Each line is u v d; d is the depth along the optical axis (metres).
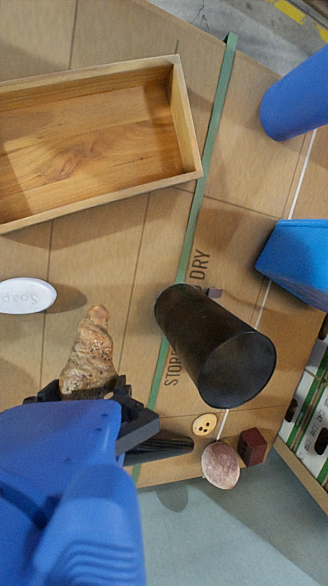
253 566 0.487
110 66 0.252
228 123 0.359
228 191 0.392
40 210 0.309
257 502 0.624
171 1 0.909
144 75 0.277
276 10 1.034
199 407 0.522
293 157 0.410
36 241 0.328
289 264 0.362
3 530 0.075
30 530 0.081
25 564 0.069
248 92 0.354
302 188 0.435
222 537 0.531
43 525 0.089
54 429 0.140
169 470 0.557
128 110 0.305
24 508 0.089
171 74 0.284
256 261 0.451
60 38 0.269
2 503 0.082
